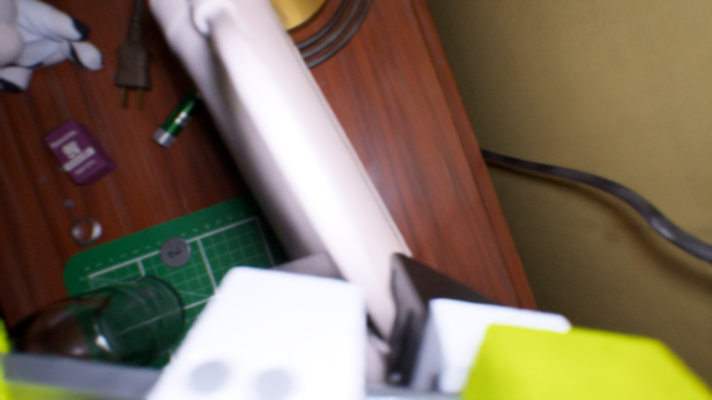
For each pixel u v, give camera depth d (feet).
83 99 0.971
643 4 0.671
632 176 0.826
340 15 0.979
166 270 0.963
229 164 0.981
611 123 0.831
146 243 0.962
